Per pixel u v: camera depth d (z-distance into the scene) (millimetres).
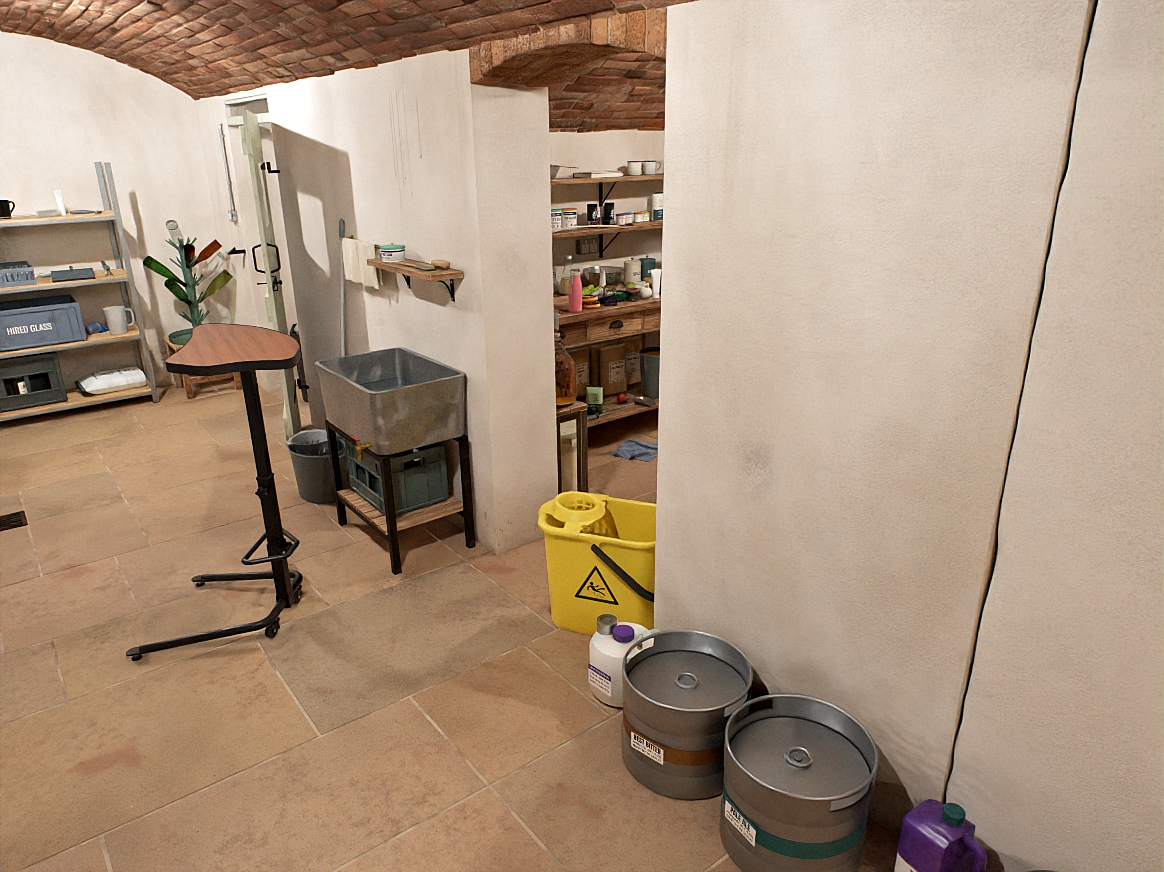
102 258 5529
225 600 3150
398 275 3623
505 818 2116
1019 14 1393
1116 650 1508
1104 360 1414
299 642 2878
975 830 1845
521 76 2845
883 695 1970
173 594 3198
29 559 3484
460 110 2901
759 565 2211
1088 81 1338
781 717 2139
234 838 2063
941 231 1593
